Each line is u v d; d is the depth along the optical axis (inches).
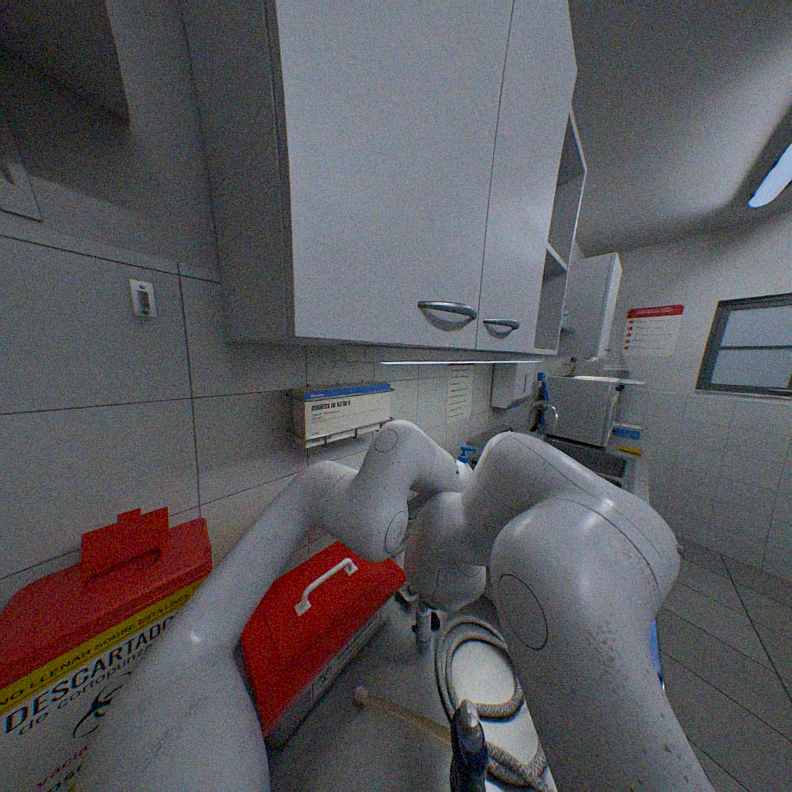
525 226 20.98
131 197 13.99
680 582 68.78
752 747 44.31
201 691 8.40
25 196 12.08
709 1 31.15
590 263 62.18
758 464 74.32
